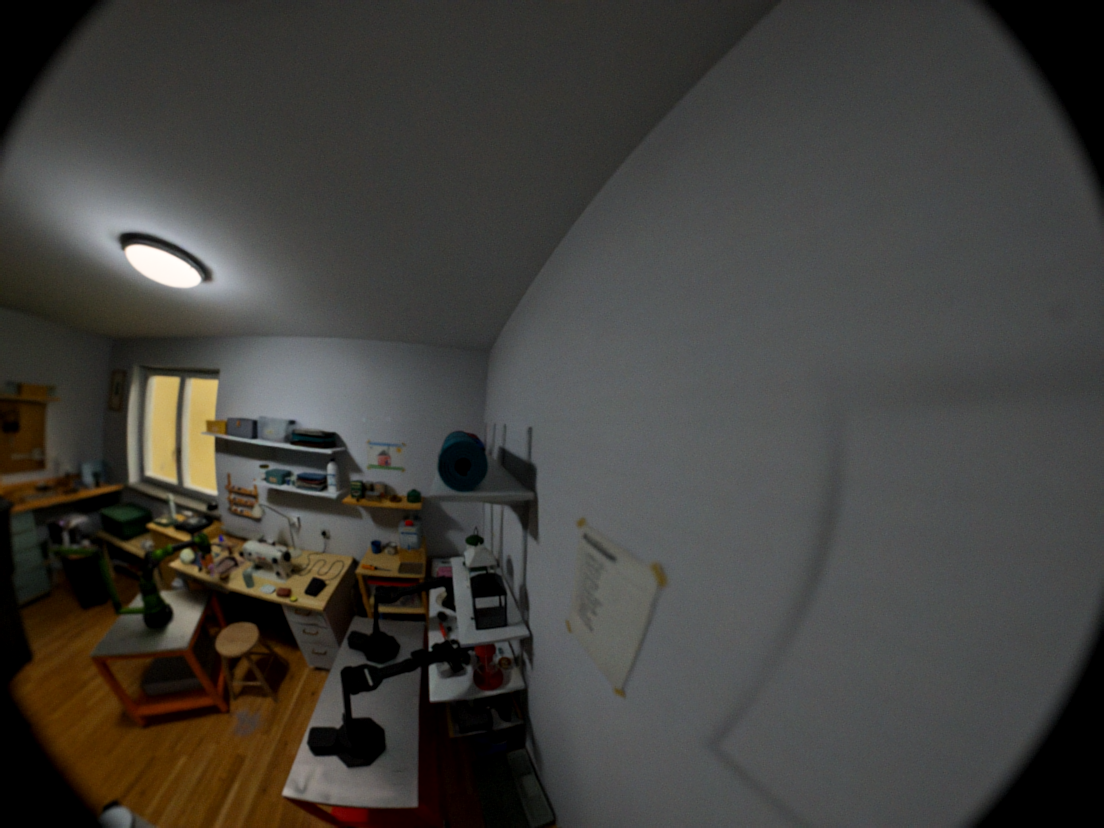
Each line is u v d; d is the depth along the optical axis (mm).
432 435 1646
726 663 112
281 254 440
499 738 495
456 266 743
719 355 201
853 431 79
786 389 134
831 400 97
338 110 131
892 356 50
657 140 226
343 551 1280
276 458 1119
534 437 707
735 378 183
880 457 58
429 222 509
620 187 340
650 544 261
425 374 1645
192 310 439
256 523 959
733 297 179
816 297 100
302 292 709
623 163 321
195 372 797
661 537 247
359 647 622
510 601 752
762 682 72
